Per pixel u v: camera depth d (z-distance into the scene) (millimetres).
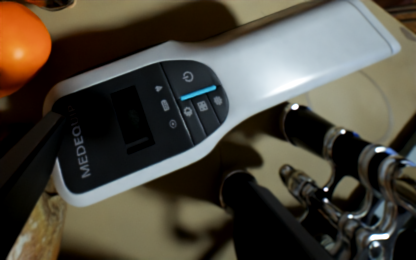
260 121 129
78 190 80
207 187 119
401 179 76
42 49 117
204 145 83
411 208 72
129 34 158
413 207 71
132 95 93
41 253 88
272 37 94
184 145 82
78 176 82
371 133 122
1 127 124
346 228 80
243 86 86
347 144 93
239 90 86
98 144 85
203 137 83
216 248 109
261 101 84
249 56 91
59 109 92
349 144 92
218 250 109
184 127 85
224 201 107
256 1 159
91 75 98
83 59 153
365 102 128
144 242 112
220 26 154
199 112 86
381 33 91
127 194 121
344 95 130
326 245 93
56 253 95
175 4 164
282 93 85
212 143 84
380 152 85
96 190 80
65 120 58
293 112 118
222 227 112
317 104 130
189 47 100
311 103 130
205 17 158
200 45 100
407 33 141
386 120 124
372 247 74
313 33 93
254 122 129
